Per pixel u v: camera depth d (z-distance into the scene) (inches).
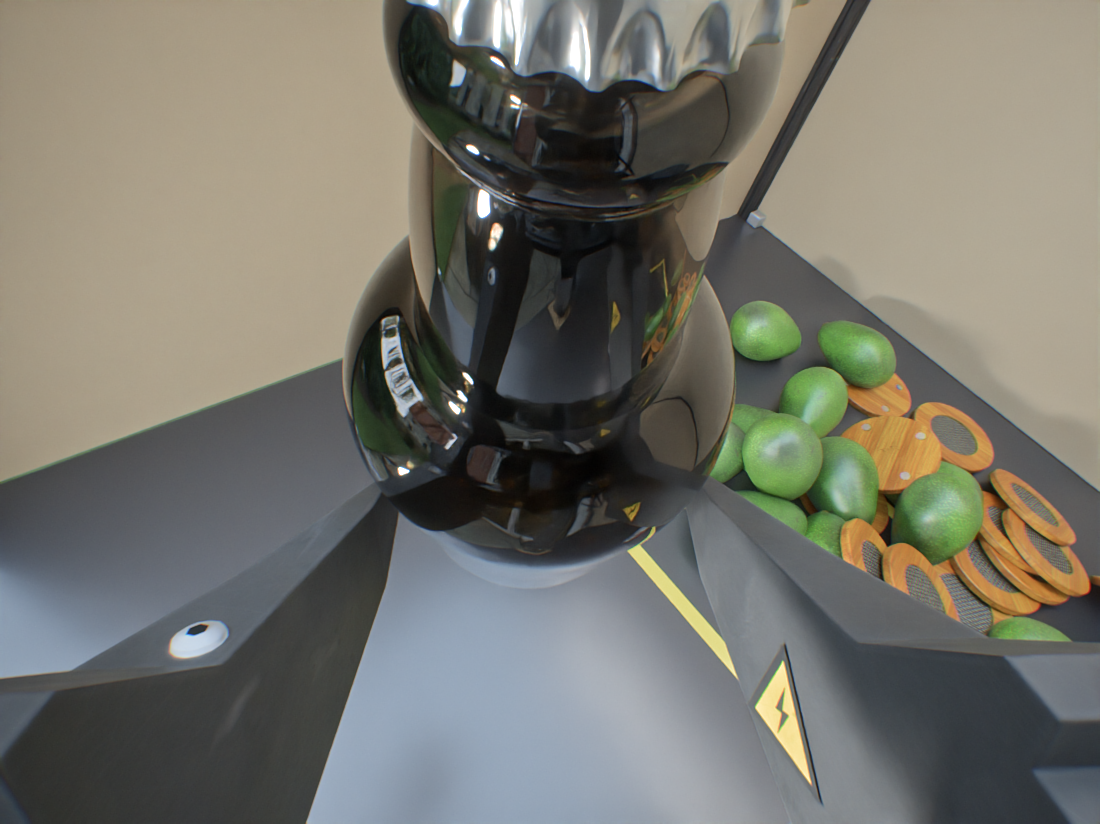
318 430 21.79
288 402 22.22
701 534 4.60
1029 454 29.88
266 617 3.02
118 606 16.99
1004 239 28.20
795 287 34.21
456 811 15.85
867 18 28.90
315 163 17.36
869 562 20.52
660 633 20.04
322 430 21.83
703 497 4.52
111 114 13.47
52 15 11.75
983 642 2.61
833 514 22.30
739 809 17.38
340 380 23.33
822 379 25.60
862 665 2.78
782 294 33.51
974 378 31.59
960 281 30.29
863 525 21.51
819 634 3.11
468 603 19.21
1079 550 26.66
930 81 27.98
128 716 2.19
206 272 17.64
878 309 34.00
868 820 2.84
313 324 21.74
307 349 22.45
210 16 13.33
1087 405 28.30
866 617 3.00
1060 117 25.08
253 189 16.75
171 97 13.96
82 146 13.55
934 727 2.37
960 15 26.24
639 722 18.20
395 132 18.29
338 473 20.94
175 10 12.88
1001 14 25.22
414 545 19.98
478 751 16.79
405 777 16.05
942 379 32.04
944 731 2.32
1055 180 25.98
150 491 19.13
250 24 13.92
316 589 3.50
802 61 29.95
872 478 22.76
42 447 18.35
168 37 13.13
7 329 15.31
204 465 20.04
